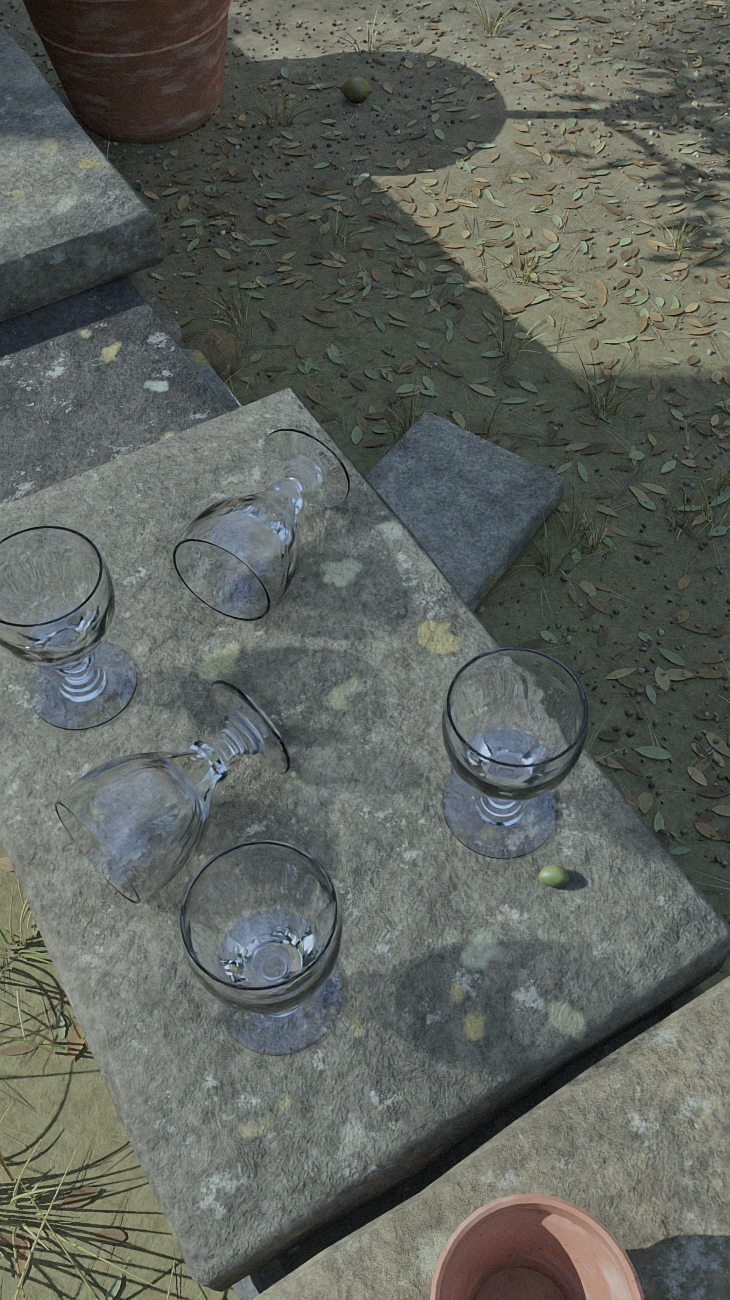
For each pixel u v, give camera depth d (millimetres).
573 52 2900
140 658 989
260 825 896
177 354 1324
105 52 2470
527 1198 647
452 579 1849
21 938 1575
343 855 880
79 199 1375
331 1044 799
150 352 1327
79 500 1096
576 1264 672
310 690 967
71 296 1388
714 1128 763
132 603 1023
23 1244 1373
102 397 1285
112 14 2385
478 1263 678
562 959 831
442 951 836
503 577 1943
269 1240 733
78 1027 1519
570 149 2659
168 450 1132
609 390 2148
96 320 1361
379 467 1994
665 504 2002
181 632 1004
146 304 1377
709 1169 748
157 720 953
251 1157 758
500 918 849
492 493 1955
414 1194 812
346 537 1063
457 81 2839
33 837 894
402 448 2019
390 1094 779
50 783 921
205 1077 788
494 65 2880
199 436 1142
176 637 1001
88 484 1107
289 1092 781
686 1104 772
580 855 877
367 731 944
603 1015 809
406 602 1019
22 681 978
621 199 2549
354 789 913
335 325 2319
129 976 829
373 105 2782
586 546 1957
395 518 1077
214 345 2177
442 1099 777
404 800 907
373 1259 723
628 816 895
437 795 909
